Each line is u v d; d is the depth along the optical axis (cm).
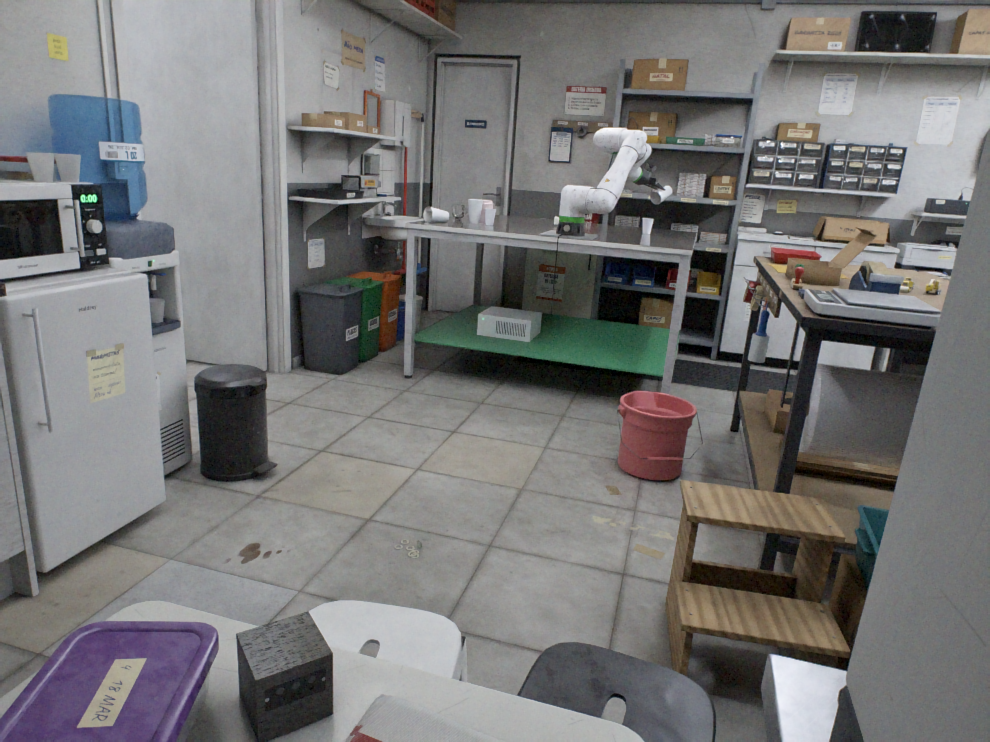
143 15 348.9
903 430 197.3
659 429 274.8
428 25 463.4
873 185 460.7
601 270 489.2
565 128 506.6
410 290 380.1
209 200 367.4
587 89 496.9
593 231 399.3
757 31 457.9
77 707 53.7
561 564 218.5
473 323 441.2
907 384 202.1
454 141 540.7
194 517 231.2
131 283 204.3
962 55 407.5
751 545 238.1
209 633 62.5
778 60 458.4
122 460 210.8
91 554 206.6
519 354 375.5
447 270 570.9
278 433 305.3
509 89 518.4
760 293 285.1
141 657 59.4
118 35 248.3
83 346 190.8
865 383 203.4
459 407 353.9
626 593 205.7
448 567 212.7
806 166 470.1
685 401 293.7
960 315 33.9
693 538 172.1
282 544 218.9
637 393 304.2
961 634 29.0
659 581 213.0
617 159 346.8
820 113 459.9
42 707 53.5
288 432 307.1
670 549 231.9
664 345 417.9
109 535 217.2
